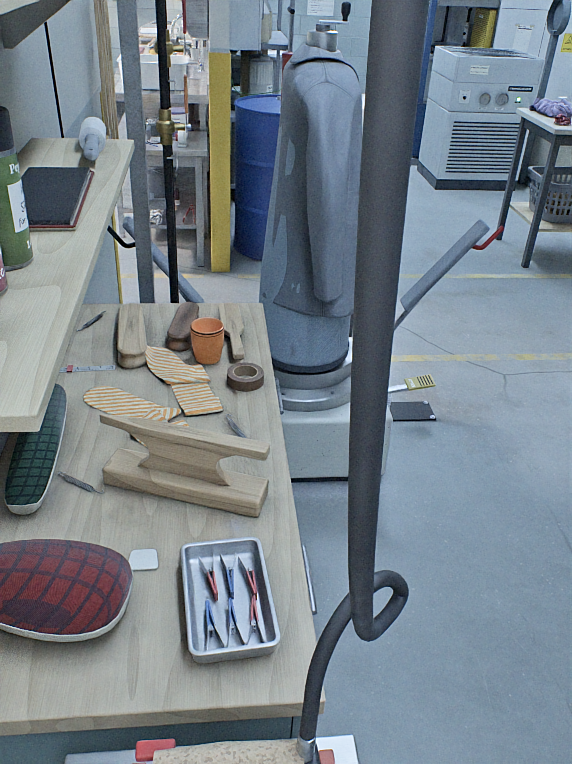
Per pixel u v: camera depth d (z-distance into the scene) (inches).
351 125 73.10
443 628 79.47
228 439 43.18
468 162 221.20
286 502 45.78
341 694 71.90
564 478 103.34
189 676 34.67
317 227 76.57
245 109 152.50
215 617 37.62
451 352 134.36
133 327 61.71
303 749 25.03
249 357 61.54
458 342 137.93
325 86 71.68
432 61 235.82
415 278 163.91
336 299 86.41
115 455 46.90
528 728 69.63
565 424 115.31
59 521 43.39
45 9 49.94
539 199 163.27
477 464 105.26
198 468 44.63
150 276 72.87
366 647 76.86
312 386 94.75
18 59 55.28
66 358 60.03
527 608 82.44
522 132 172.75
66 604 34.31
